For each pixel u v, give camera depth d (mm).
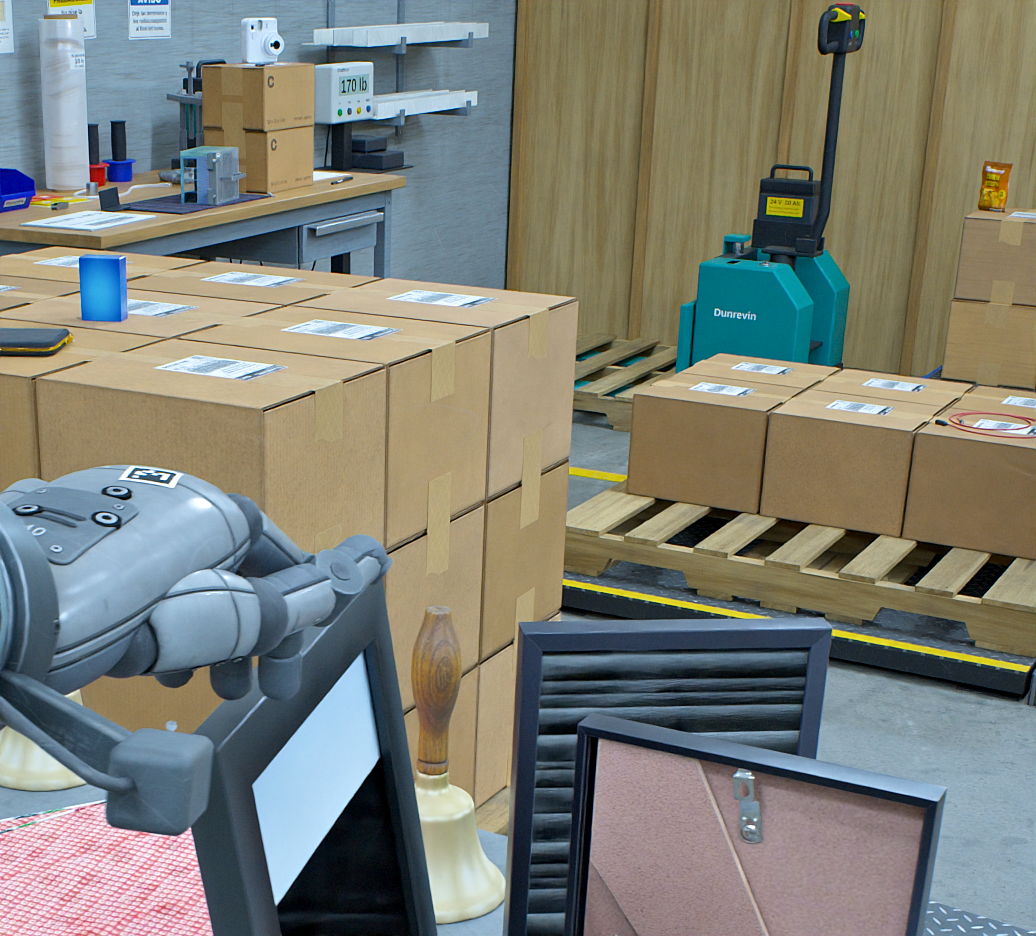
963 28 6639
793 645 821
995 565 4749
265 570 543
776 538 4867
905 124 6871
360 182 5403
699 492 4791
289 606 523
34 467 2504
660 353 6964
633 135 7442
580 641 816
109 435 2418
